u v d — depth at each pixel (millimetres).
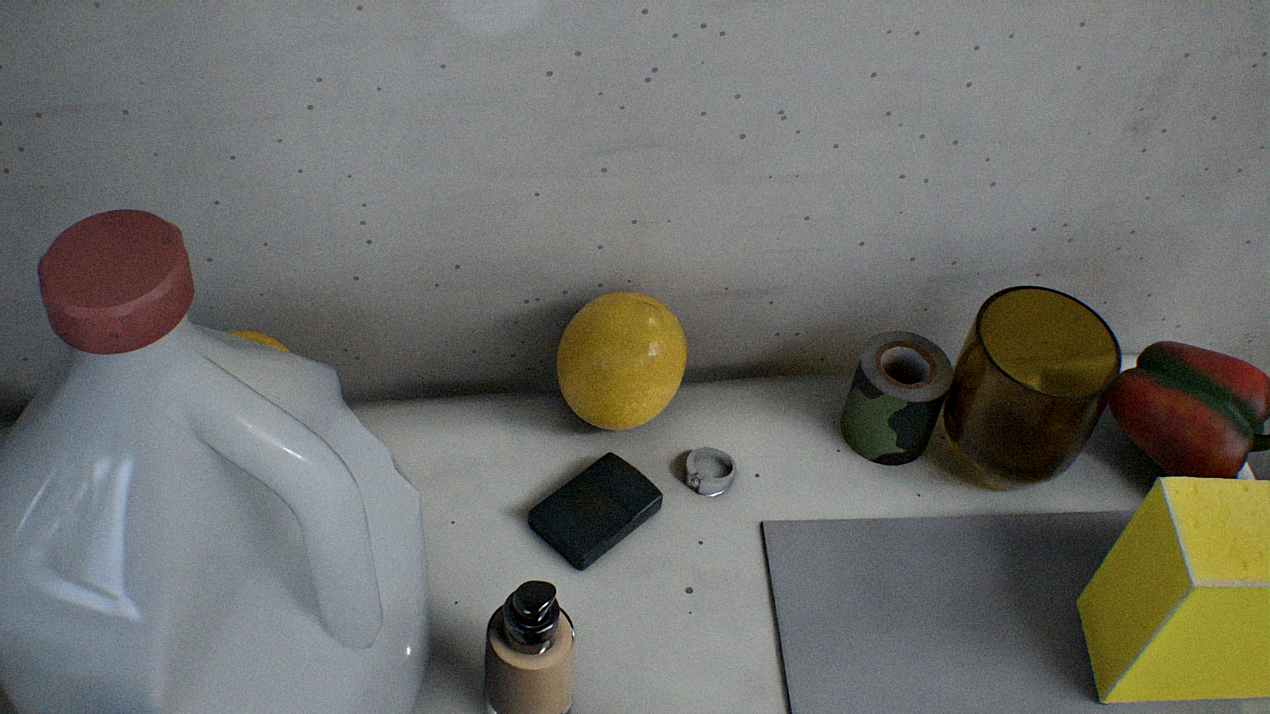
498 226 622
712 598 606
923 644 594
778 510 644
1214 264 727
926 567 624
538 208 618
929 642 595
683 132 597
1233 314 766
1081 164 651
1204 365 642
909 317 718
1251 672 563
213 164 565
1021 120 622
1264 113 642
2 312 605
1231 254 723
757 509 644
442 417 665
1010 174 649
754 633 595
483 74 556
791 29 563
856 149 621
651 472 654
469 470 644
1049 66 599
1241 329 779
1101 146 643
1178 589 513
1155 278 728
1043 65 598
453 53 545
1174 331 768
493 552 613
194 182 570
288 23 519
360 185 589
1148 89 619
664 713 563
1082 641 601
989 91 606
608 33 551
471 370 693
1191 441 628
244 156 565
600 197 619
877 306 707
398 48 538
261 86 540
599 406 629
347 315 648
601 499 624
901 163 632
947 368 651
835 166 627
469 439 657
